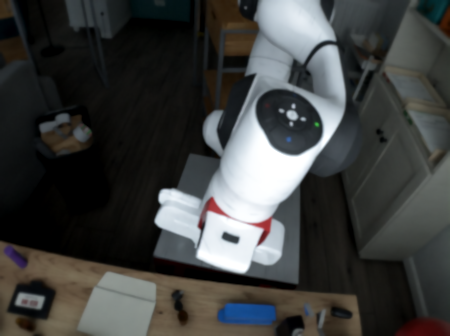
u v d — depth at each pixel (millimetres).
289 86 343
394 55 1461
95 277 694
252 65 686
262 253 428
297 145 246
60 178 1385
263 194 280
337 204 1841
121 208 1698
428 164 1066
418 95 1355
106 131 2150
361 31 2200
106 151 2008
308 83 2716
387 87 1458
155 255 851
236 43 1393
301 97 272
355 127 333
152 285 695
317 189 1917
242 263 322
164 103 2441
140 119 2274
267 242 402
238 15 1348
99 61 2878
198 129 2241
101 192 1614
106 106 2361
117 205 1710
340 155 335
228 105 326
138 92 2528
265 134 245
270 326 648
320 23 418
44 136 1396
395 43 1412
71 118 1520
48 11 3888
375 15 2088
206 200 359
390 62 1494
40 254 717
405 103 1300
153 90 2564
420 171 1082
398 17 1918
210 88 1793
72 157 1327
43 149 1254
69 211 1648
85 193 1550
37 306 608
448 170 995
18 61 1350
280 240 413
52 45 3062
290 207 1011
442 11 1053
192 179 1065
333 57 406
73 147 1354
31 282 645
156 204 1740
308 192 1894
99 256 1478
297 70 1545
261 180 267
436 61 1433
